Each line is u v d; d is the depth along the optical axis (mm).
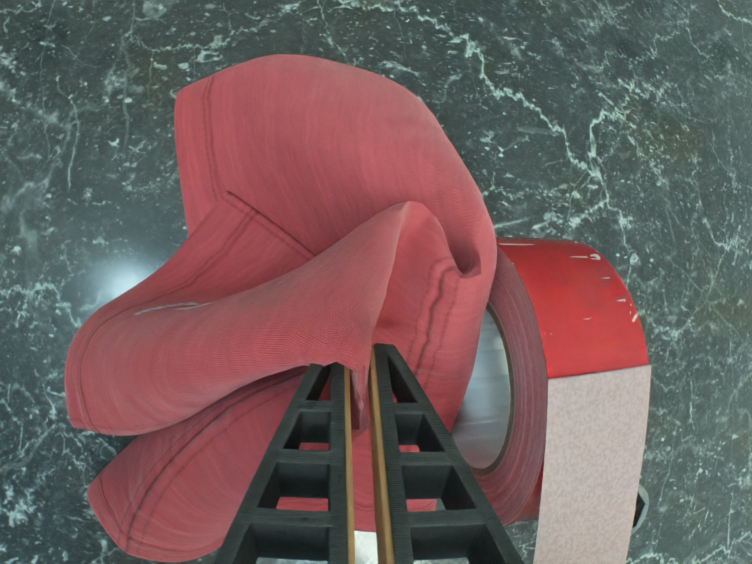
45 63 203
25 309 195
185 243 210
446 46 251
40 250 199
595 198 264
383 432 82
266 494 70
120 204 210
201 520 140
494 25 259
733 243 292
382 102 184
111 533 166
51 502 190
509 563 59
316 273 118
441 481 79
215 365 107
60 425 195
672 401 269
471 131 250
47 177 202
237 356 104
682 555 267
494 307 162
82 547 191
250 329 105
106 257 207
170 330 125
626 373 133
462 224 157
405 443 91
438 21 251
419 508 209
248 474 120
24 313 195
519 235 251
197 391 116
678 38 298
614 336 137
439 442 81
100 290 205
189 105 207
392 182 171
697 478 272
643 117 279
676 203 280
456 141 247
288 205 204
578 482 129
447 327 161
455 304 153
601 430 131
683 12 303
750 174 304
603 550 132
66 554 189
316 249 209
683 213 281
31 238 198
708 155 292
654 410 265
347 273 114
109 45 212
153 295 190
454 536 67
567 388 128
